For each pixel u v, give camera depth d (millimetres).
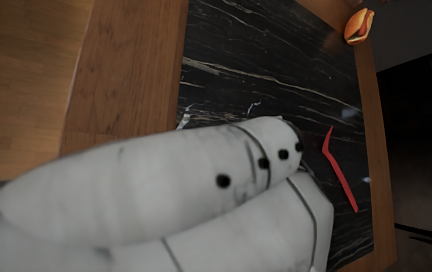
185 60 199
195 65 204
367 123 403
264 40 266
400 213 1075
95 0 164
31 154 859
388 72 1247
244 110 227
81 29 1048
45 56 943
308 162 273
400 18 1200
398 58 1197
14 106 851
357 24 367
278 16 294
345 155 329
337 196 299
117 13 172
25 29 912
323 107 315
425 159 1002
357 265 307
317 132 295
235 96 224
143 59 179
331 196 290
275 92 259
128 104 166
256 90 242
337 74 361
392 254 382
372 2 1395
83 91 150
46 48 949
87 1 1084
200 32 214
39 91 910
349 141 344
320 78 326
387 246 374
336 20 410
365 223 335
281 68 275
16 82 867
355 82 399
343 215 301
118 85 164
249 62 244
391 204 412
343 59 387
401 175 1098
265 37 269
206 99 204
